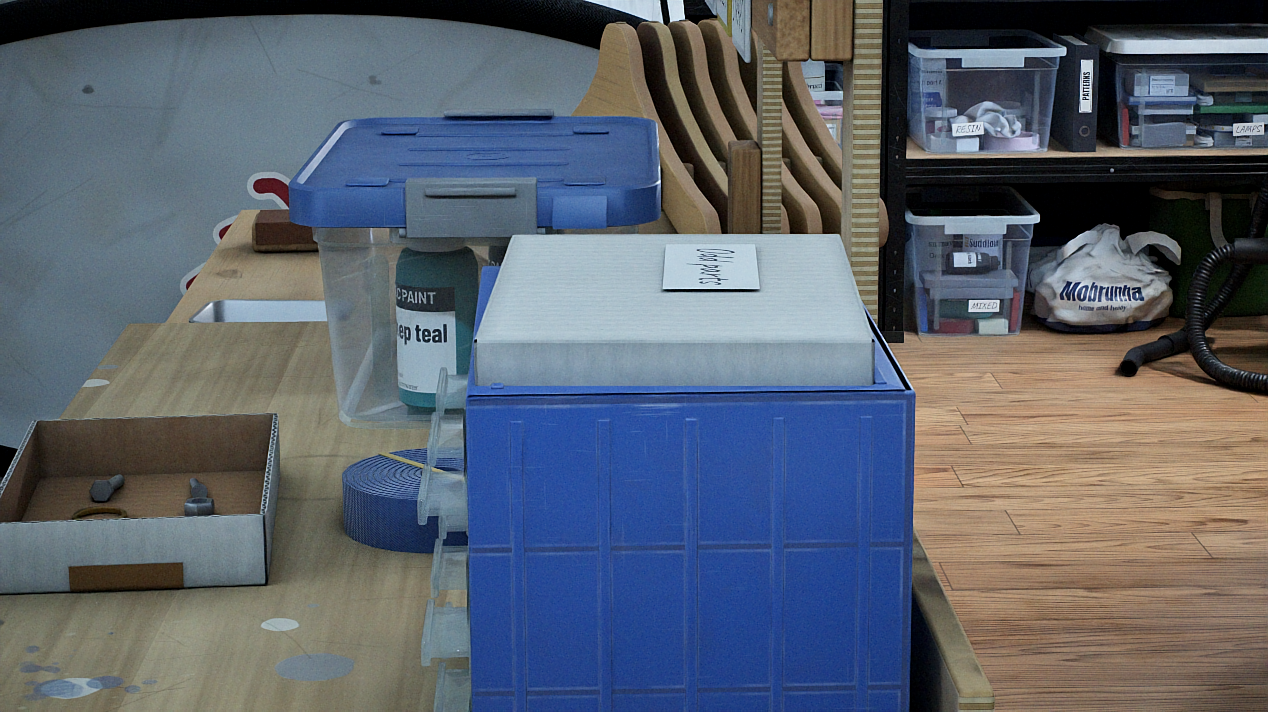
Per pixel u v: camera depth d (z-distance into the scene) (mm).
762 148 1549
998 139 5187
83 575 1107
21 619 1077
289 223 2083
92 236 2836
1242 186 5548
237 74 2789
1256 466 4281
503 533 831
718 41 2020
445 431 1375
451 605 1092
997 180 5134
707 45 2046
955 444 4428
